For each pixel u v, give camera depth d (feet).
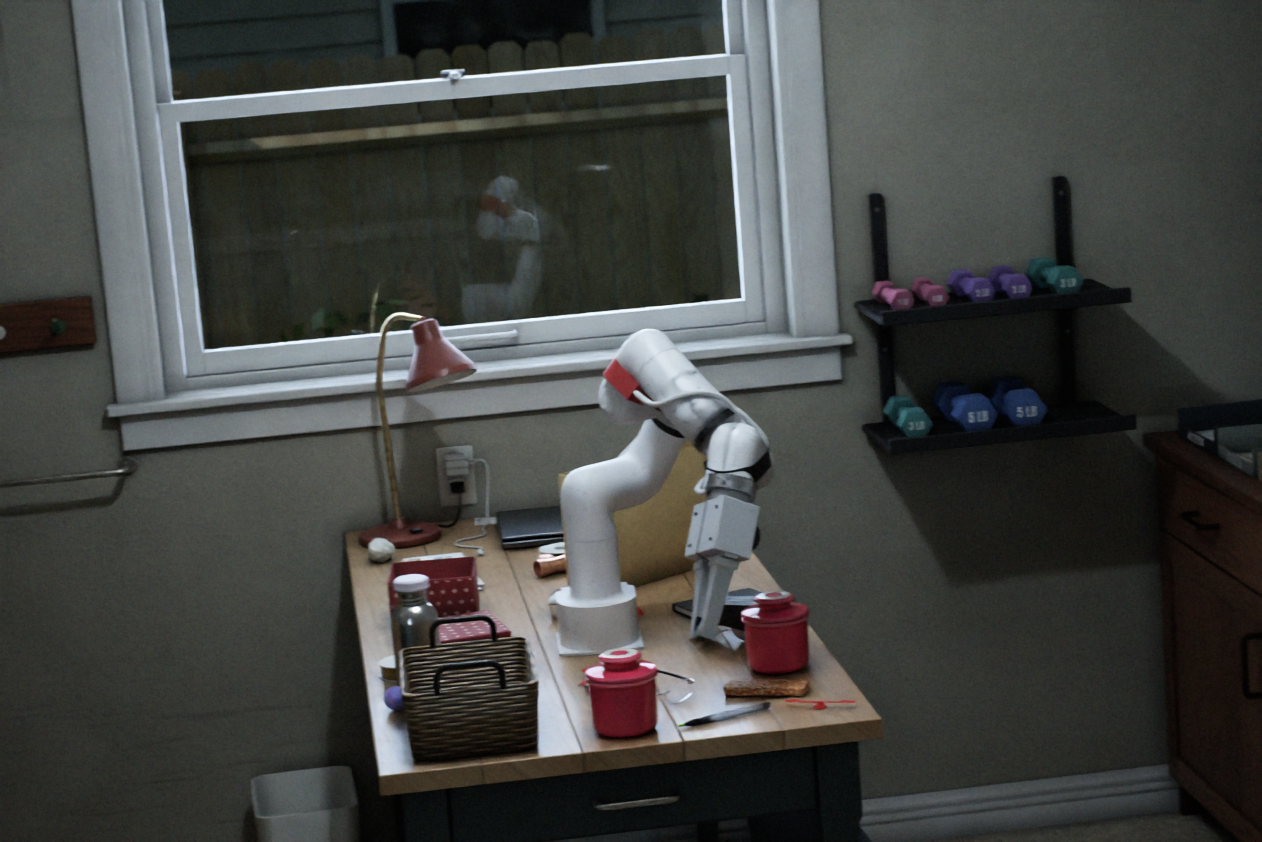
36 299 16.576
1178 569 17.417
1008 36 17.064
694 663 13.600
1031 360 17.467
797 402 17.315
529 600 15.059
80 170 16.470
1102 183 17.315
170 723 17.163
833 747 12.594
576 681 13.450
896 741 17.818
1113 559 17.785
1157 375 17.595
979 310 16.461
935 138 17.121
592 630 13.875
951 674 17.783
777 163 17.228
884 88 17.021
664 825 12.587
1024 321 17.414
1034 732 17.932
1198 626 17.132
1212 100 17.311
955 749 17.881
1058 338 17.464
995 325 17.393
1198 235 17.461
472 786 12.431
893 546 17.573
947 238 17.249
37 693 17.018
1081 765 18.017
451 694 12.296
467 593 14.612
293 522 17.032
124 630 17.017
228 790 17.291
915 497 17.532
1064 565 17.748
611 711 12.452
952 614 17.709
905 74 17.022
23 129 16.382
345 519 17.072
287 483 16.983
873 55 16.974
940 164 17.156
